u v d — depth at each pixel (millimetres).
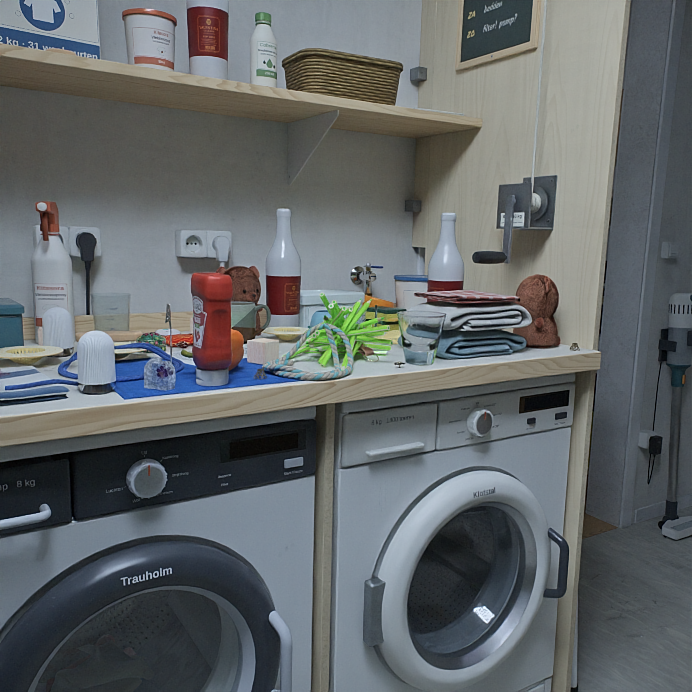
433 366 1214
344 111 1510
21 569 917
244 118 1630
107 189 1490
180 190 1575
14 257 1414
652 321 2625
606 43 1372
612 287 2656
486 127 1668
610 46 1365
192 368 1136
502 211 1533
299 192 1738
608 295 2674
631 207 2565
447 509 1261
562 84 1469
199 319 993
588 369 1414
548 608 1542
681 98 2503
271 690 1112
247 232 1679
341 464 1174
